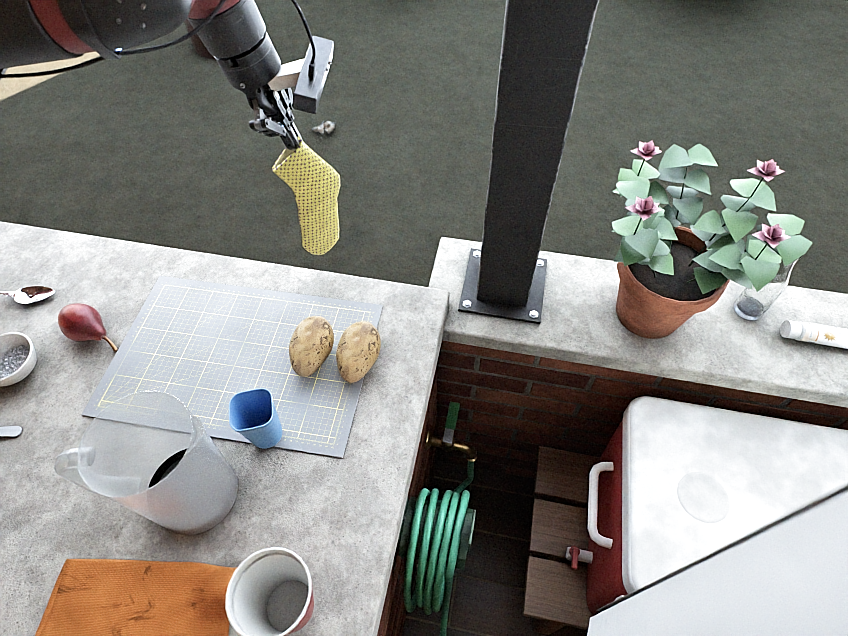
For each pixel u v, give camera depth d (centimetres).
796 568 32.5
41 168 264.7
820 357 100.8
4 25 51.9
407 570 102.9
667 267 87.9
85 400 94.0
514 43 65.7
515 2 61.9
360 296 105.5
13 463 87.9
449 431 128.5
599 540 102.1
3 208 249.7
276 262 228.8
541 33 64.1
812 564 31.1
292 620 71.4
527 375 123.2
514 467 171.4
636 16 334.3
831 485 95.1
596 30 326.1
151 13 52.5
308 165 88.0
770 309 107.0
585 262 114.5
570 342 103.6
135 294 106.8
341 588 76.9
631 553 89.8
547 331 105.1
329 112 285.7
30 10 51.1
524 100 71.5
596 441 143.7
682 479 96.1
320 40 76.1
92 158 268.3
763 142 266.4
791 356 101.1
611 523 105.3
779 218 84.6
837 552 29.3
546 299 109.3
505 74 69.1
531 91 70.3
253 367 96.7
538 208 86.1
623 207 243.3
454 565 101.2
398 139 272.4
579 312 107.4
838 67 300.6
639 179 90.9
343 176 257.8
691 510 93.1
